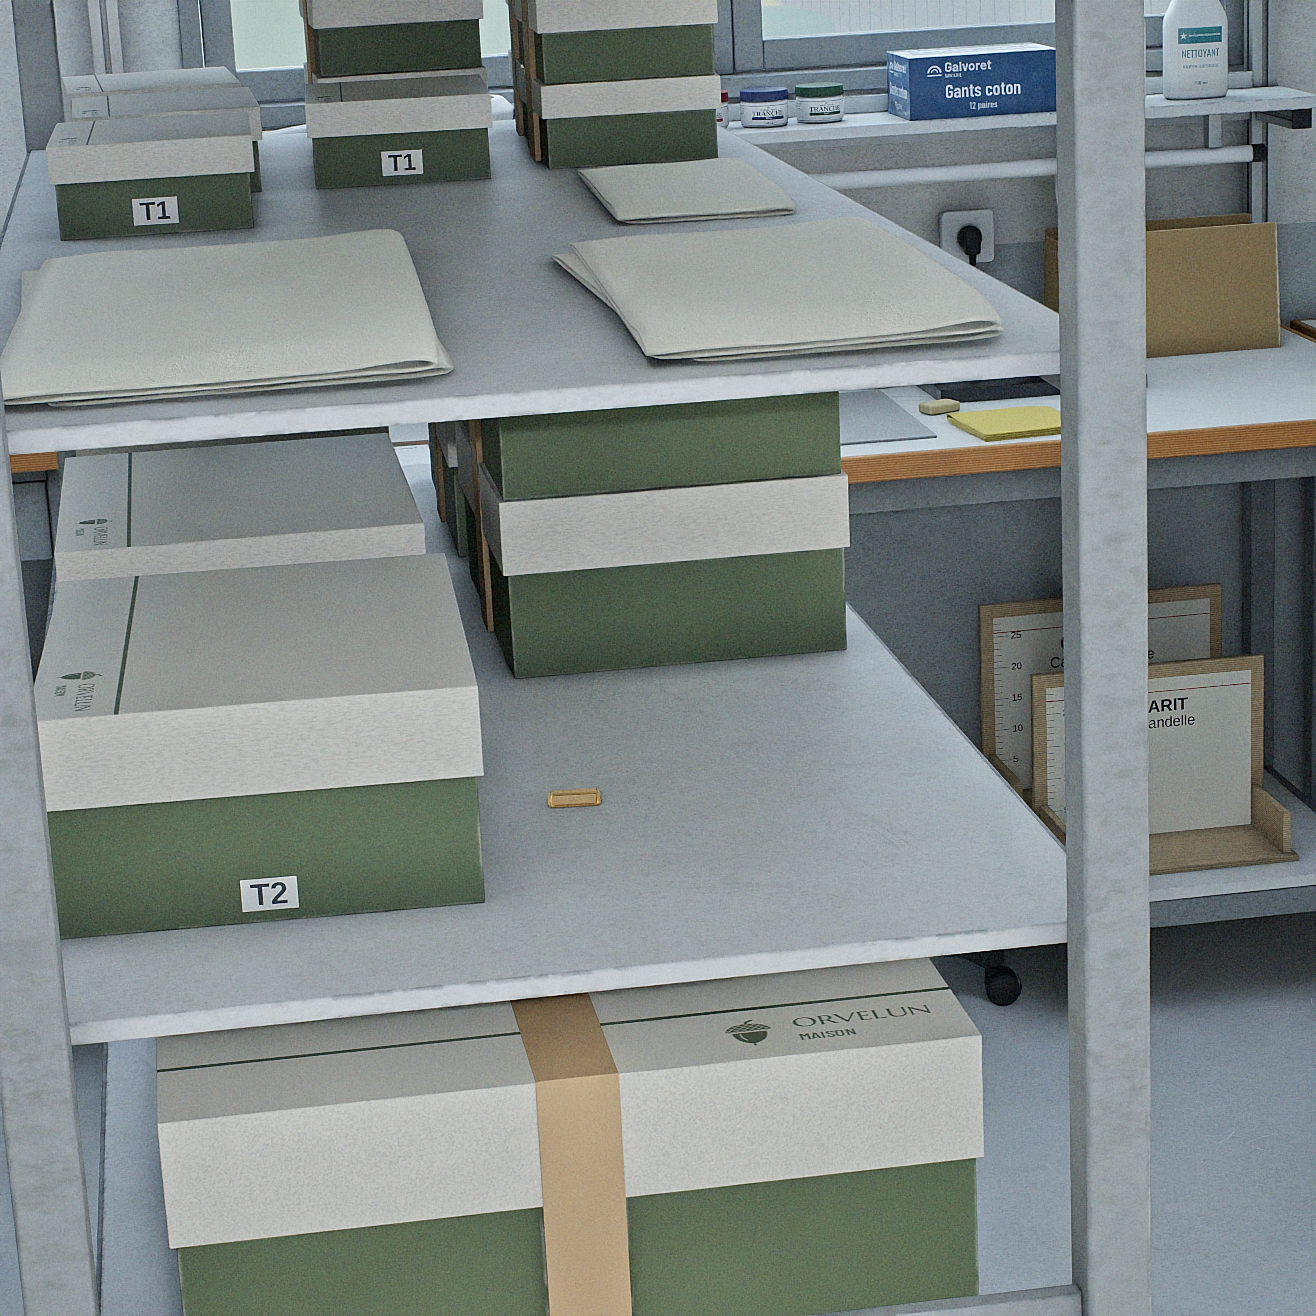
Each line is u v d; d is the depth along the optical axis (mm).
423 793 1678
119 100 2404
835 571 2137
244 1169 1631
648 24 2356
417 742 1666
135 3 4522
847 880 1706
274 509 2097
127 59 4540
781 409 2102
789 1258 1698
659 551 2110
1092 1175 1630
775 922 1649
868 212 2063
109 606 1864
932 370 1541
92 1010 1574
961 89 4523
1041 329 1608
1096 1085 1617
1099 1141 1625
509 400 1511
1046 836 1760
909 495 4149
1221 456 4204
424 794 1678
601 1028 1709
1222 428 4155
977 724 5017
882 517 4902
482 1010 1744
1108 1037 1611
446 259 1948
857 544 4907
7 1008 1513
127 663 1738
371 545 2037
